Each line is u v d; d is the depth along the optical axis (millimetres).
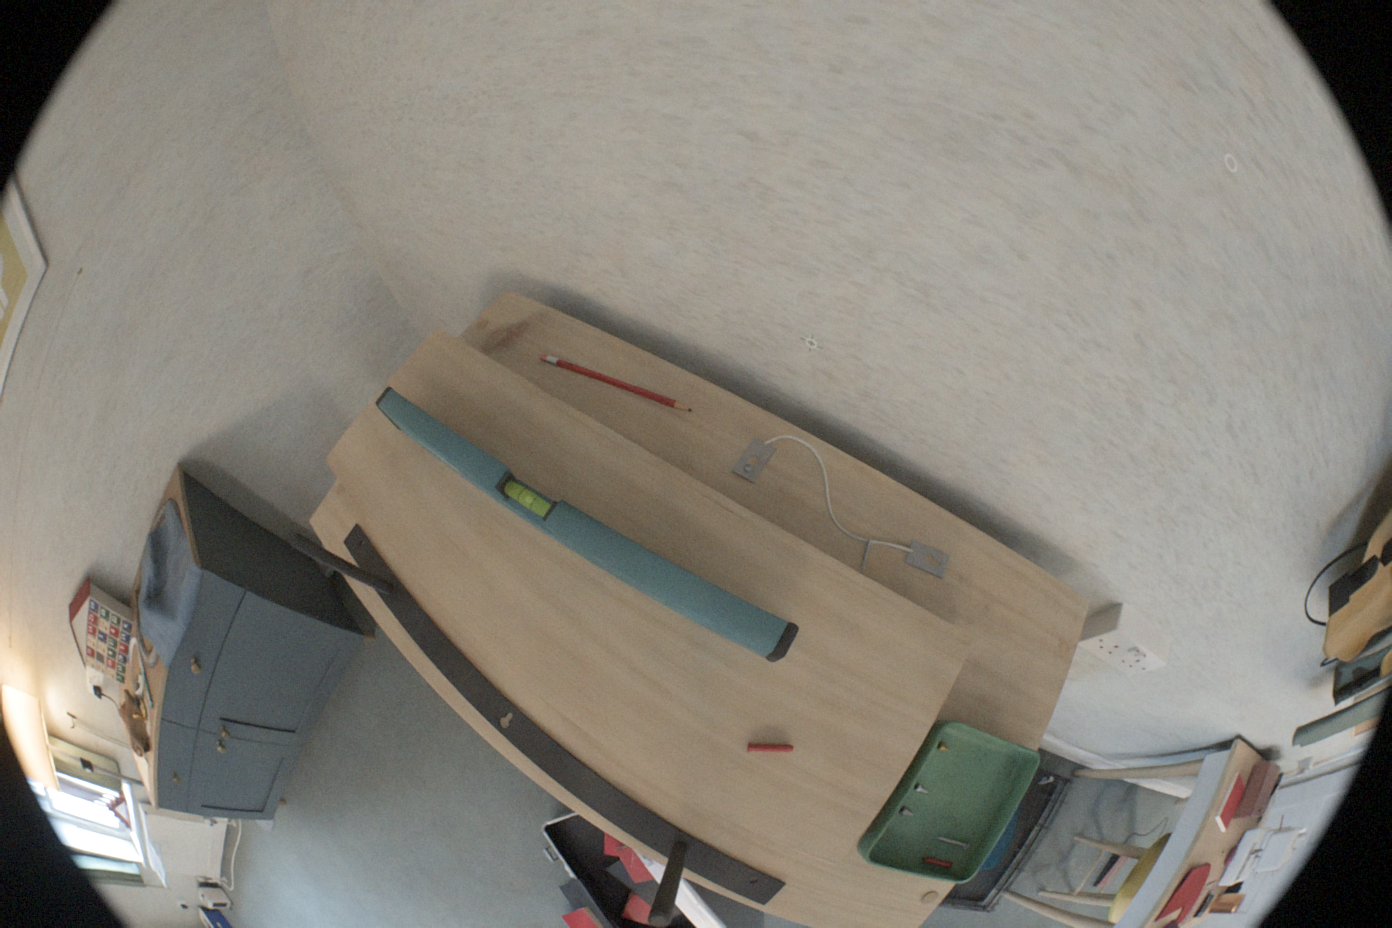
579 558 340
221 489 753
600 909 672
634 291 478
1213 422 148
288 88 415
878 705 276
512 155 386
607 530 299
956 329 282
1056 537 356
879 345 343
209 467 697
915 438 399
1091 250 166
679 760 268
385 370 1195
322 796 841
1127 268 152
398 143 457
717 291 406
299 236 718
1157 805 525
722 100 240
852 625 305
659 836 265
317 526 402
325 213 752
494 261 597
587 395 455
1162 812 483
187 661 419
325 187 707
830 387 420
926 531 371
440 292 833
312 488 1091
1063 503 321
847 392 411
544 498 336
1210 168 55
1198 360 140
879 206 247
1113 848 418
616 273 469
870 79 176
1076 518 319
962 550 360
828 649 299
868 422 425
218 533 629
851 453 481
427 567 340
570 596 327
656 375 461
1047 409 272
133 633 340
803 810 244
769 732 274
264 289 694
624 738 277
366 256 941
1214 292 103
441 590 331
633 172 336
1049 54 93
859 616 308
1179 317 138
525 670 301
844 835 230
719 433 427
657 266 424
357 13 225
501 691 327
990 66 125
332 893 596
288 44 281
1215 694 232
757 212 308
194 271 462
